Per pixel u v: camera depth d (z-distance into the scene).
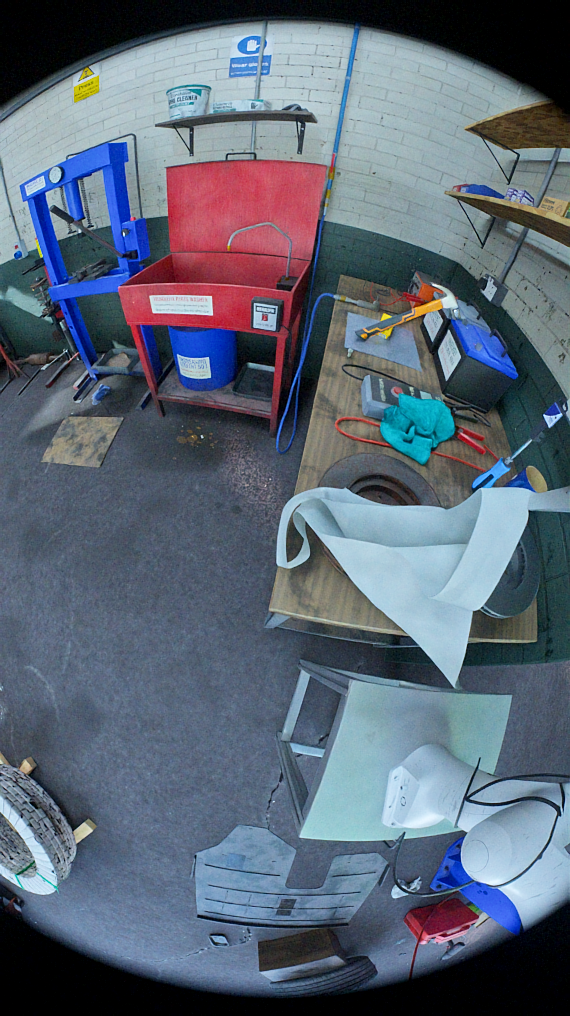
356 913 0.418
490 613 0.413
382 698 0.483
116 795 0.743
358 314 0.878
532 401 0.566
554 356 0.460
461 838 0.647
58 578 1.190
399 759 0.418
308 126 0.507
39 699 0.890
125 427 1.647
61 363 1.956
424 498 0.492
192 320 1.045
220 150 0.648
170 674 1.076
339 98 0.335
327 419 0.608
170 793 0.803
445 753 0.382
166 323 1.067
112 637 1.111
